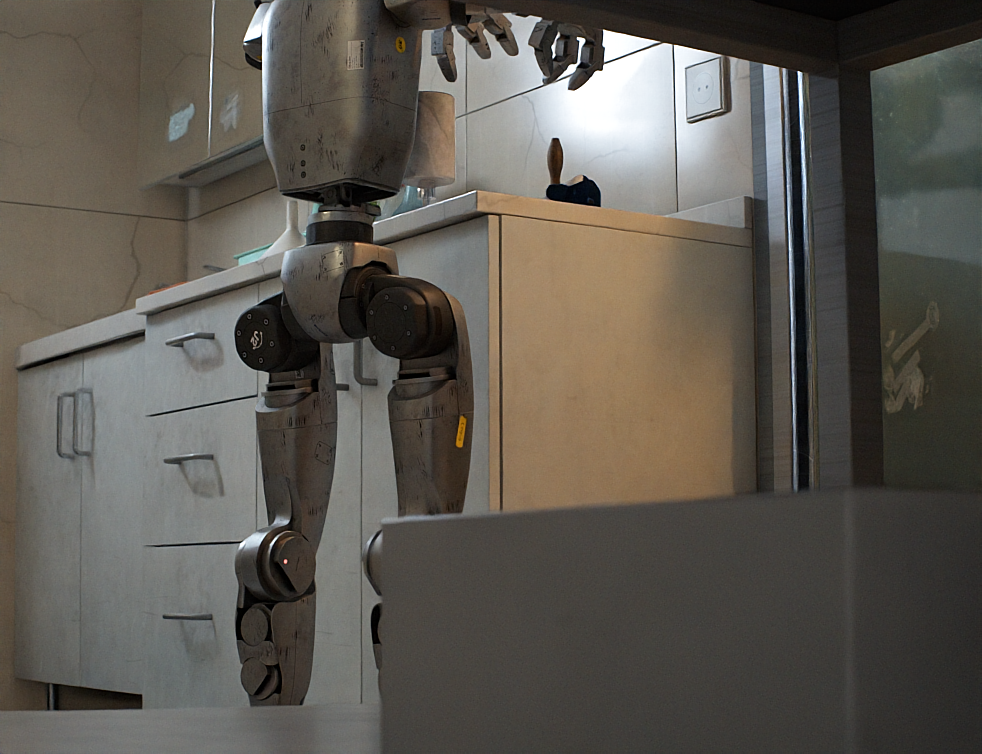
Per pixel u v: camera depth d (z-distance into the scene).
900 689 0.662
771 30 1.691
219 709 1.318
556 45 2.746
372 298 2.442
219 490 3.236
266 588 2.505
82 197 4.401
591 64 2.701
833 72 1.740
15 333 4.283
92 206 4.414
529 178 3.364
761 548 0.691
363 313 2.443
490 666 0.833
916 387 2.592
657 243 2.756
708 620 0.714
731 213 2.881
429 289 2.419
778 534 0.684
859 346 1.715
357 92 2.434
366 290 2.441
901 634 0.664
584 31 2.673
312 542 2.555
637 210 3.103
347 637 2.852
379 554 2.367
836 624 0.656
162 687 3.392
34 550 4.072
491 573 0.837
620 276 2.713
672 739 0.727
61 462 3.962
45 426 4.052
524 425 2.599
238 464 3.181
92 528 3.802
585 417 2.657
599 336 2.683
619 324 2.705
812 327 2.774
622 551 0.760
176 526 3.373
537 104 3.356
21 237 4.309
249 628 2.514
